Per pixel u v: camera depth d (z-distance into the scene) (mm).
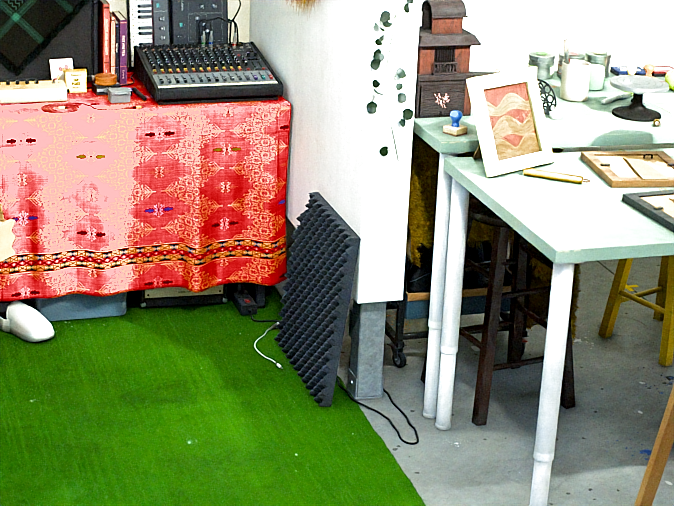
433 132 4406
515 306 4900
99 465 4287
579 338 5266
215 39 5501
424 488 4248
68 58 5228
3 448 4351
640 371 5026
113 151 4999
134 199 5080
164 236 5168
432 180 4755
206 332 5186
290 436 4503
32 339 5033
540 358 4667
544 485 3914
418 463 4384
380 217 4521
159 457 4348
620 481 4317
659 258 6038
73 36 5209
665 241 3753
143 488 4177
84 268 5120
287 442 4467
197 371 4895
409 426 4601
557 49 6017
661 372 5024
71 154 4970
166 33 5476
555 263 3676
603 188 4130
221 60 5271
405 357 4967
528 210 3926
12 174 4930
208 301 5391
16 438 4413
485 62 5950
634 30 6082
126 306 5369
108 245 5089
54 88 5041
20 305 5117
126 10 5485
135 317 5281
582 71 4766
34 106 5001
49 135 4919
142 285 5201
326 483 4247
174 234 5179
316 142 4901
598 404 4784
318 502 4146
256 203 5206
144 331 5173
